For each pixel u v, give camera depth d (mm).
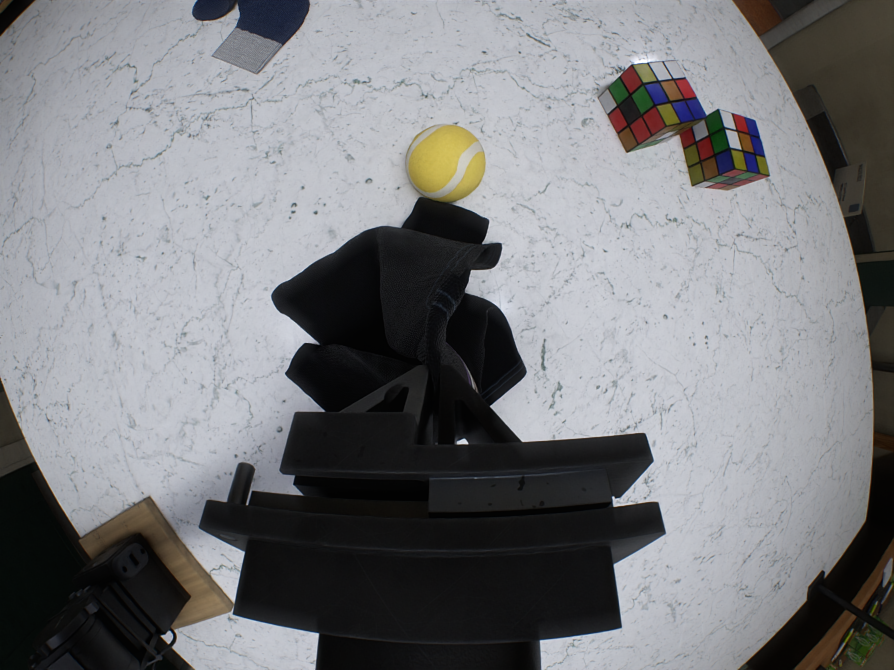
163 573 294
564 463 75
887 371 751
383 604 61
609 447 77
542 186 337
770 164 374
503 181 333
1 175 251
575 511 68
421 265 241
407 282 230
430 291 202
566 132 336
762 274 379
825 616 758
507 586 62
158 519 303
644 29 339
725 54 356
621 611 389
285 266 315
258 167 305
